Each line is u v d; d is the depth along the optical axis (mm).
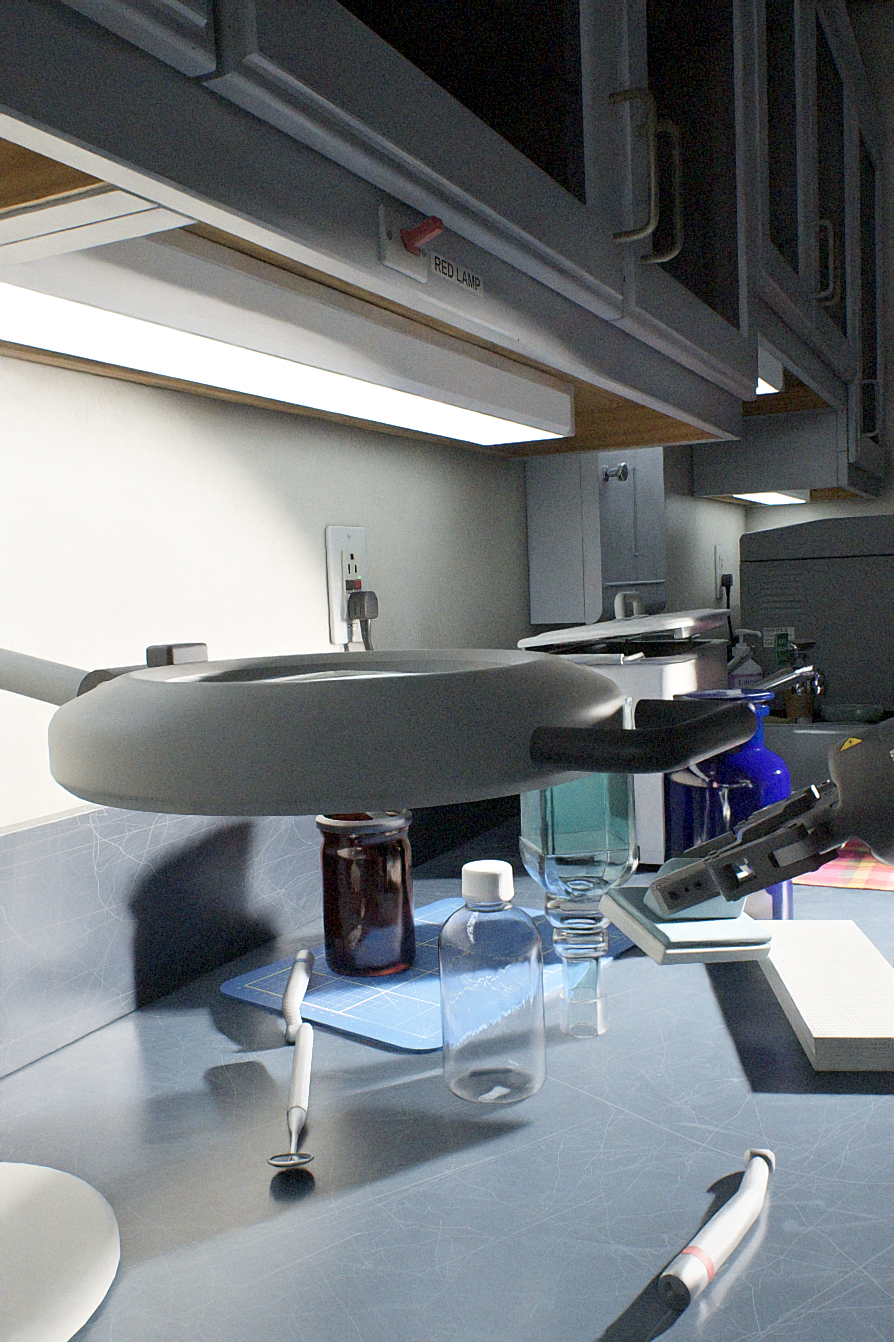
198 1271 507
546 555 1535
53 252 521
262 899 971
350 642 1129
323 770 252
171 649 358
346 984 859
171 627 896
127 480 853
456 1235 527
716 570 2499
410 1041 747
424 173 594
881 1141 596
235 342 705
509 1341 452
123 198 454
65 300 590
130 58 422
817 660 2312
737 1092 660
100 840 800
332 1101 670
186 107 451
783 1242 510
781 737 2082
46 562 781
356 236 566
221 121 470
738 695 935
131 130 423
